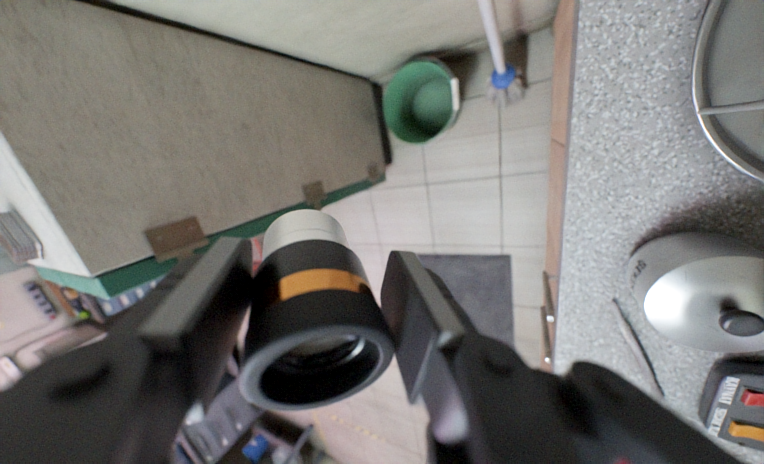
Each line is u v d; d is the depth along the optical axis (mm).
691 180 243
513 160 1073
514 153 1062
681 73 222
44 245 448
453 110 887
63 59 366
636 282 254
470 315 1450
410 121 1162
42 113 350
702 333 218
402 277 68
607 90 246
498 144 1075
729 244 214
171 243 479
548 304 462
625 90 241
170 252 472
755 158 218
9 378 1989
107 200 406
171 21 486
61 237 373
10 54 328
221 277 52
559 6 678
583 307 330
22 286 2038
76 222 378
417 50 883
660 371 317
